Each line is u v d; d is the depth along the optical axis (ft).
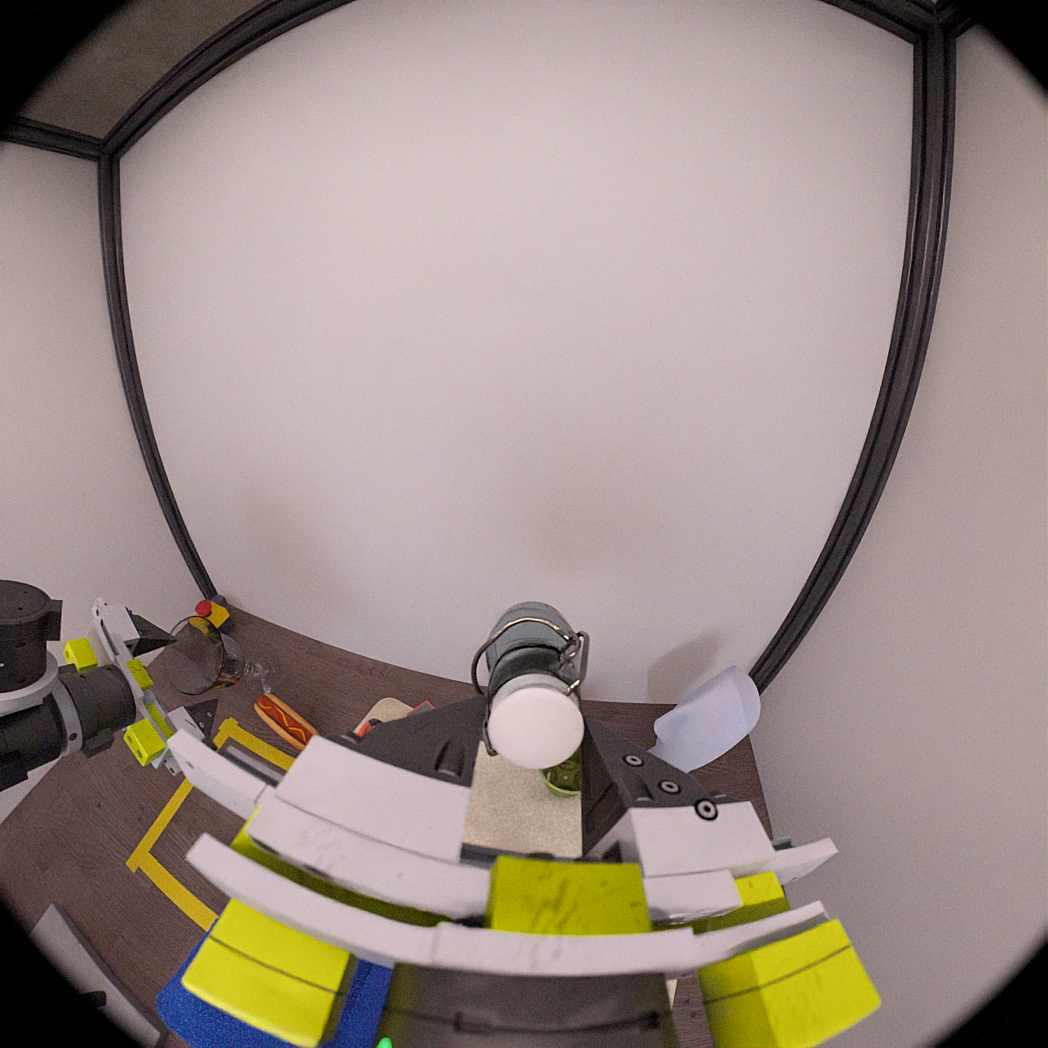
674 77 0.412
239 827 0.734
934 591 0.562
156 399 1.105
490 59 0.429
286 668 1.562
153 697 0.485
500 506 1.159
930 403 0.588
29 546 0.542
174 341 0.937
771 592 1.193
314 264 0.794
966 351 0.427
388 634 1.610
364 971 0.342
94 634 0.420
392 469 1.142
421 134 0.572
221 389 1.048
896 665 0.646
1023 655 0.260
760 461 0.956
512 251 0.763
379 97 0.490
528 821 1.058
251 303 0.860
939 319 0.492
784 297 0.699
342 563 1.410
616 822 0.221
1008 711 0.256
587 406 0.963
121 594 1.083
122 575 1.099
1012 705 0.252
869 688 0.731
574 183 0.641
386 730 0.260
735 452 0.958
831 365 0.758
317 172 0.621
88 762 0.574
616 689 1.590
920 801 0.381
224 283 0.812
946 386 0.518
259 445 1.164
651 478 1.042
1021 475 0.312
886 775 0.528
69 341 0.600
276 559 1.494
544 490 1.110
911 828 0.363
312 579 1.509
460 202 0.693
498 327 0.879
